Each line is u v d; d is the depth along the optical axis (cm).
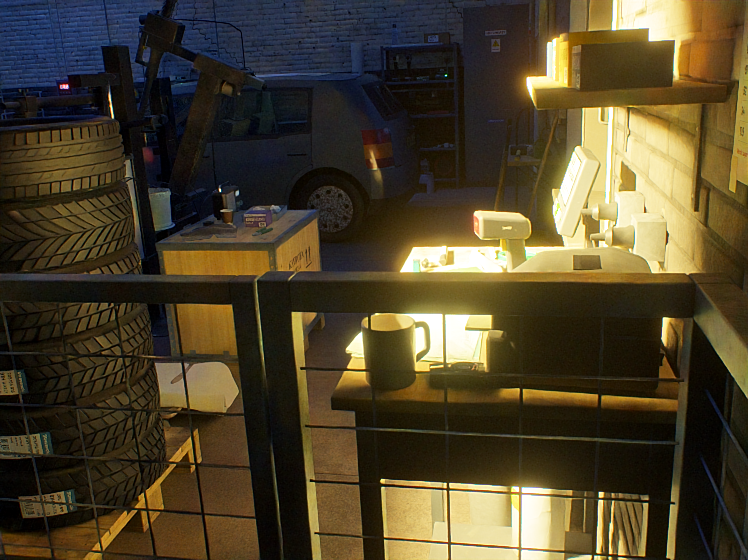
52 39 964.8
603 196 255.9
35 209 199.1
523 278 78.8
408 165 650.2
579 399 100.6
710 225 92.3
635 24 152.0
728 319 63.8
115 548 236.6
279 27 905.3
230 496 262.6
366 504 111.6
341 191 619.6
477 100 855.9
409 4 869.5
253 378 87.8
